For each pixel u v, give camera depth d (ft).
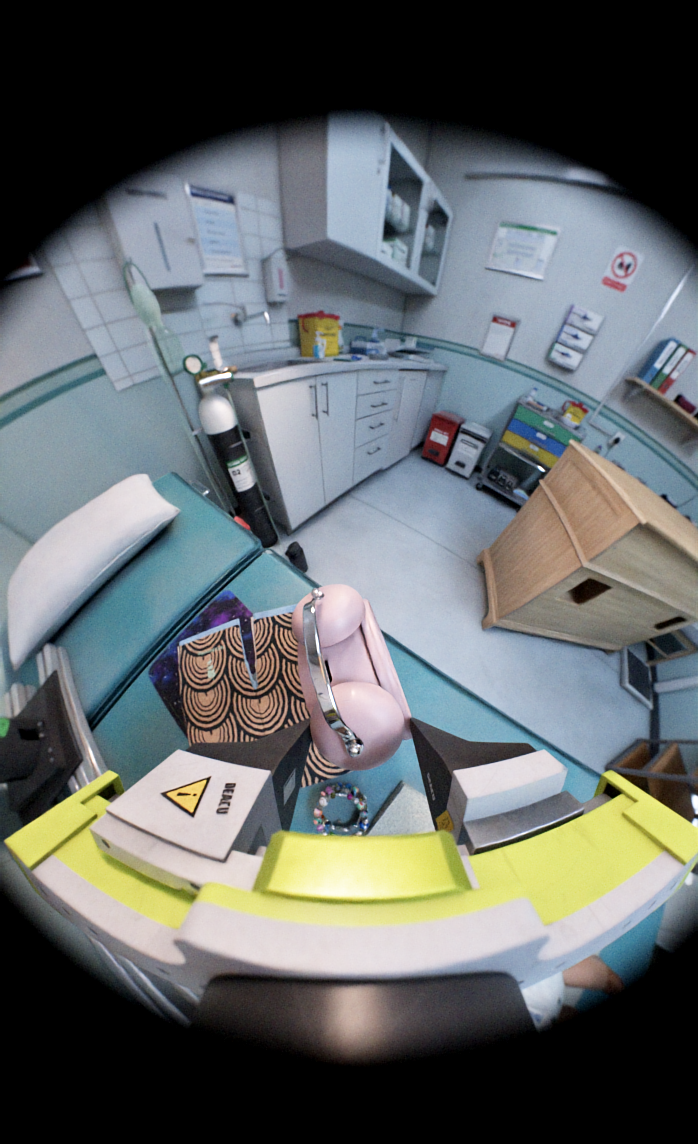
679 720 1.980
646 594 1.685
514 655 3.336
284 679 0.861
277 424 2.278
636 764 1.994
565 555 1.971
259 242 1.133
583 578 1.864
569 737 2.572
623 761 2.072
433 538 4.579
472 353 3.932
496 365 3.845
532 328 2.708
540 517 2.492
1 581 0.707
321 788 0.667
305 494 3.624
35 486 1.077
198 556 1.168
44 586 0.616
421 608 3.673
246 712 0.767
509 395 4.240
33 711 0.393
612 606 2.099
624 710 2.758
